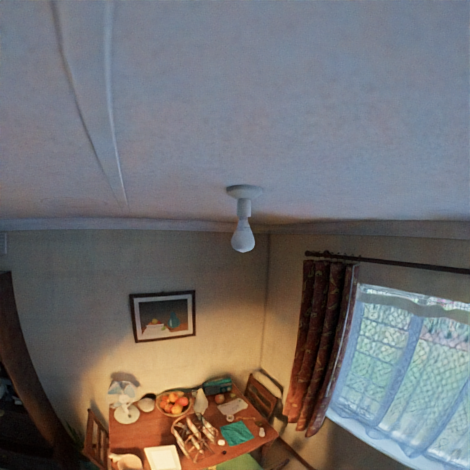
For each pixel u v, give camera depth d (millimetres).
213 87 122
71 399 992
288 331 1519
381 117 120
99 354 1143
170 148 238
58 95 90
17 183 255
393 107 100
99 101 113
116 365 1203
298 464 1070
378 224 837
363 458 630
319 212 769
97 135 169
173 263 1389
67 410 957
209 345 1566
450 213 377
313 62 83
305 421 1012
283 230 1578
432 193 270
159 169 321
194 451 842
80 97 100
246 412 1250
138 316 1276
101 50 62
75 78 77
